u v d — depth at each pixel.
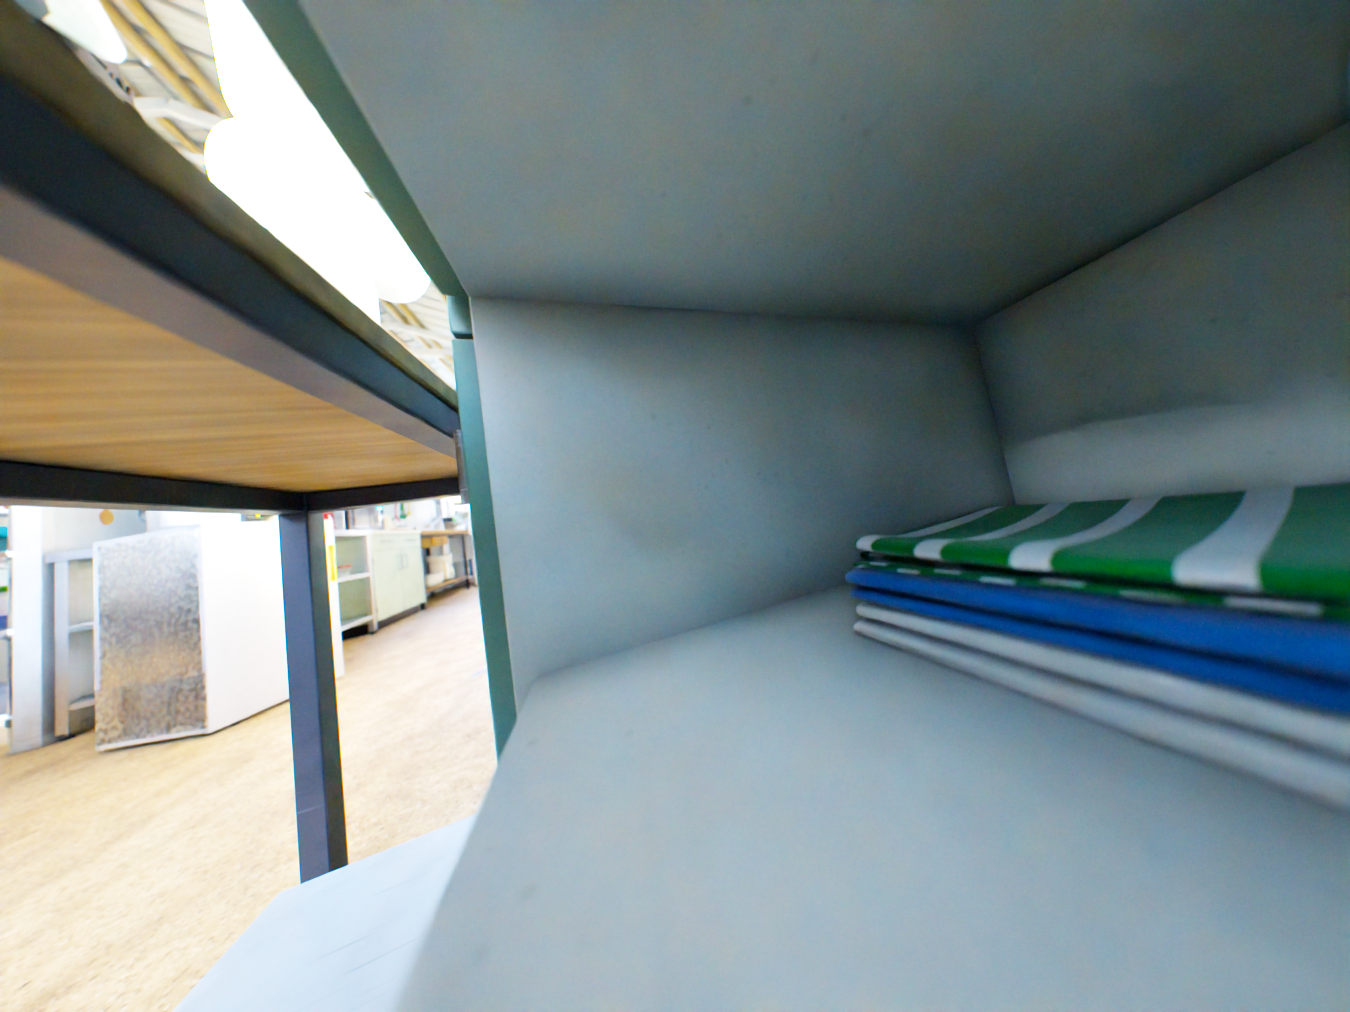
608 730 0.129
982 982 0.050
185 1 1.912
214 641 1.319
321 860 0.397
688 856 0.076
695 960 0.058
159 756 1.180
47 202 0.070
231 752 1.118
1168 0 0.122
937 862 0.067
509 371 0.208
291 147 0.303
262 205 0.293
